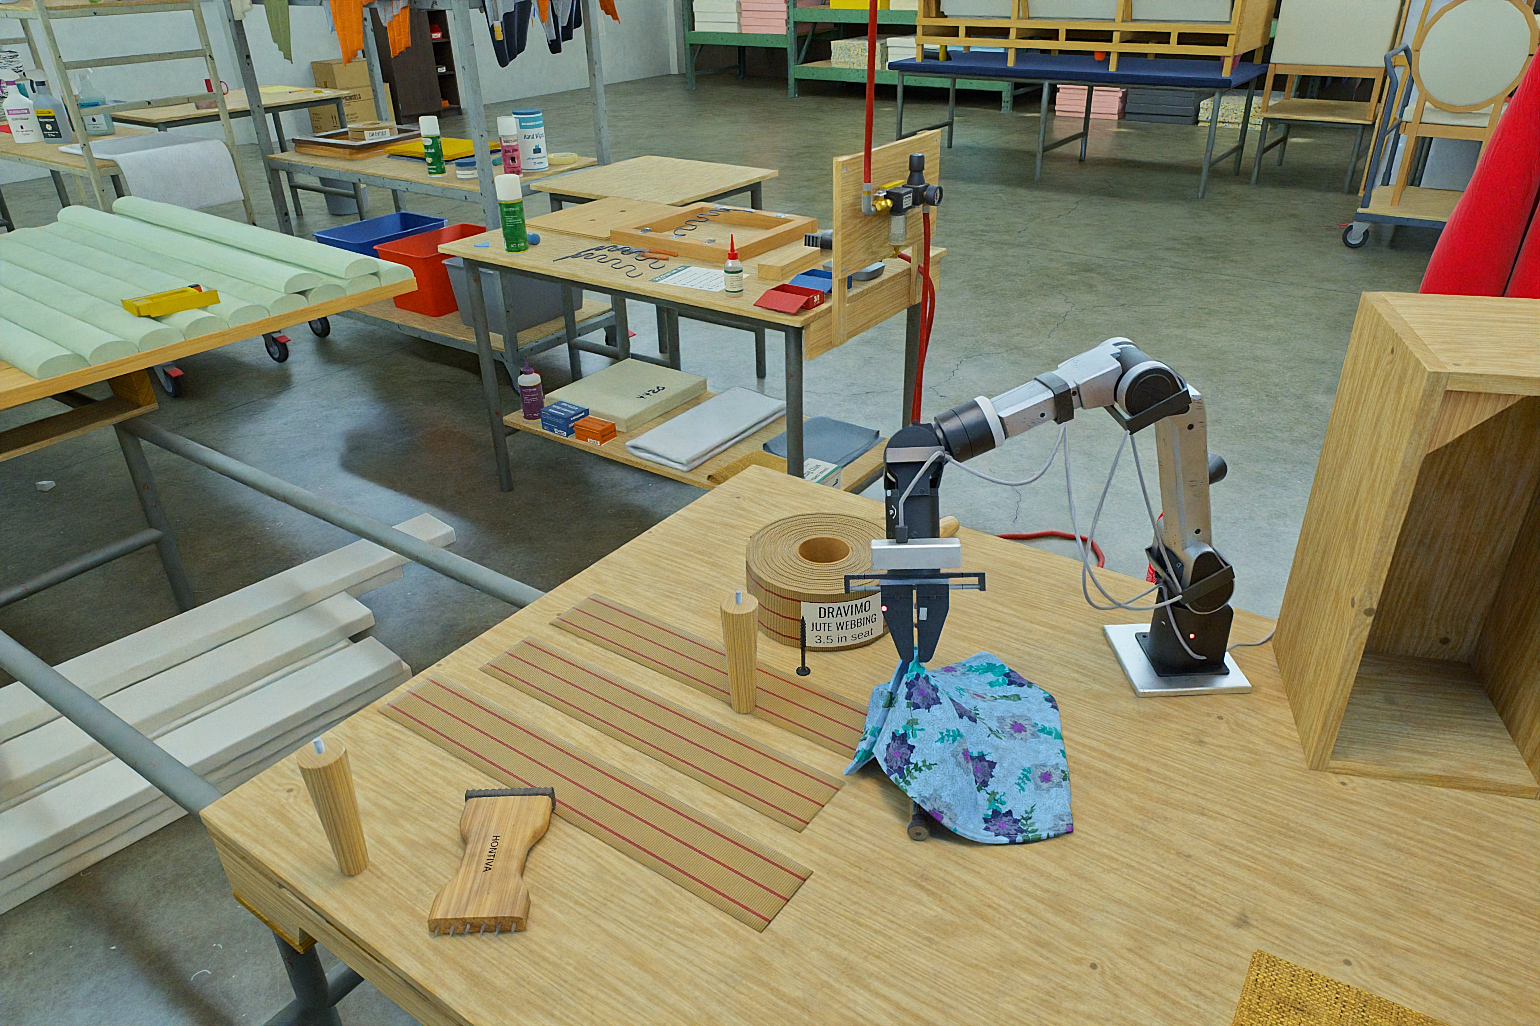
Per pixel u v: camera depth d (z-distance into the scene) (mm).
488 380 3199
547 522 3207
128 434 2498
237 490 3438
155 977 1816
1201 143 8555
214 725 2216
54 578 2448
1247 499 3245
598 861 1065
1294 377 4108
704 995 927
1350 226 5683
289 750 2287
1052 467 3464
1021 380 4138
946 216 6543
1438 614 1272
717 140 9151
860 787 1149
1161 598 1281
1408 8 6307
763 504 1725
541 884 1040
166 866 2035
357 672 2368
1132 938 971
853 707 1265
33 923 1922
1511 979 925
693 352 4493
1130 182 7304
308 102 6037
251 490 3436
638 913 1007
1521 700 1159
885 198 2392
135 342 2275
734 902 1014
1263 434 3655
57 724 2168
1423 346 982
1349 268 5385
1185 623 1267
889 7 10722
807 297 2402
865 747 1137
